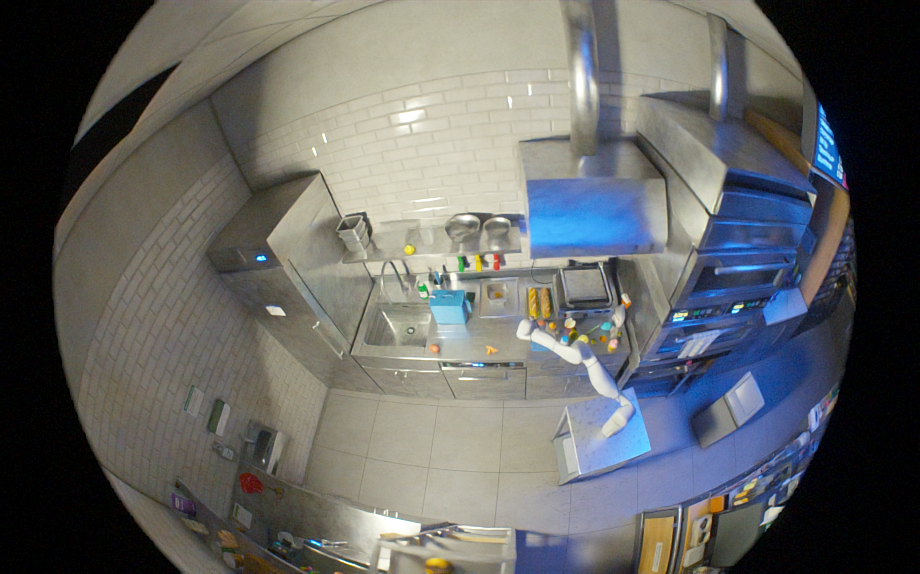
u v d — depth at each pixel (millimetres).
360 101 1474
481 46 1204
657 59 1024
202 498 994
